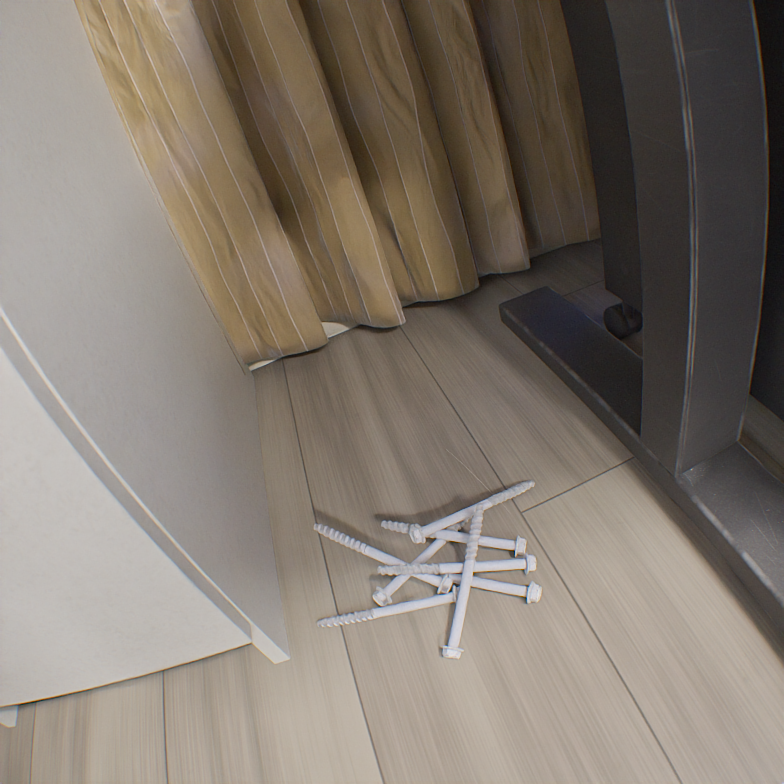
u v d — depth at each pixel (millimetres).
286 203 680
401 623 420
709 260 277
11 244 228
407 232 692
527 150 694
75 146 357
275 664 420
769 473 359
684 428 360
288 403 728
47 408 226
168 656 352
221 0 487
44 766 366
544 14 553
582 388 521
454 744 326
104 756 372
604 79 403
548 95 629
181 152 575
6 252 221
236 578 388
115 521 270
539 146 684
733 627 316
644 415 410
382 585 456
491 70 628
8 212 230
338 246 675
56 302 266
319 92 534
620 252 527
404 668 387
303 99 541
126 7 446
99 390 288
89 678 349
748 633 307
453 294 741
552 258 829
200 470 414
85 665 338
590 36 384
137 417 330
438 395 642
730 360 333
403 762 325
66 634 313
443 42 556
